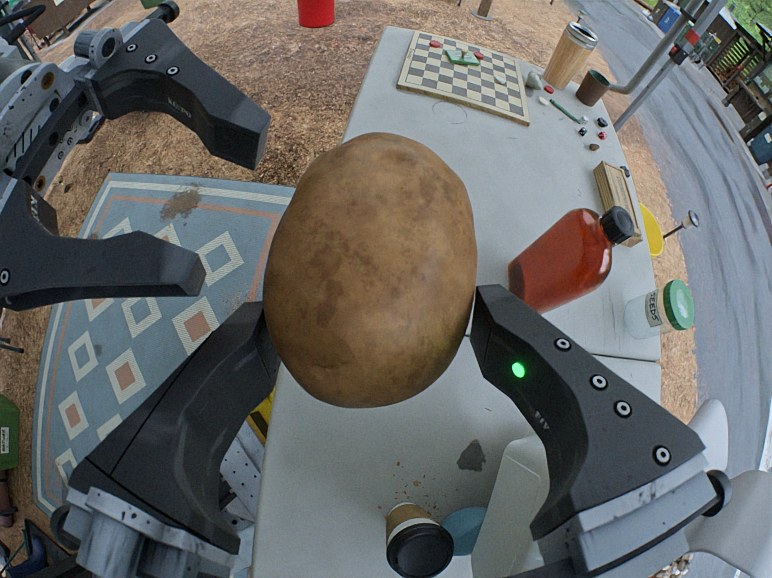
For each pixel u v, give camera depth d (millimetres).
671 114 2150
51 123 59
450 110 523
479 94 536
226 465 514
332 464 330
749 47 2841
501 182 479
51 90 54
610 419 55
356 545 299
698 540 409
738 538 273
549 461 70
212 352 83
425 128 499
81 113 78
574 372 68
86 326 975
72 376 898
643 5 5711
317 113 1421
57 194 1146
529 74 563
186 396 69
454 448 349
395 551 215
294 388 354
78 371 911
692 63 3934
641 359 421
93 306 1006
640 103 786
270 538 290
